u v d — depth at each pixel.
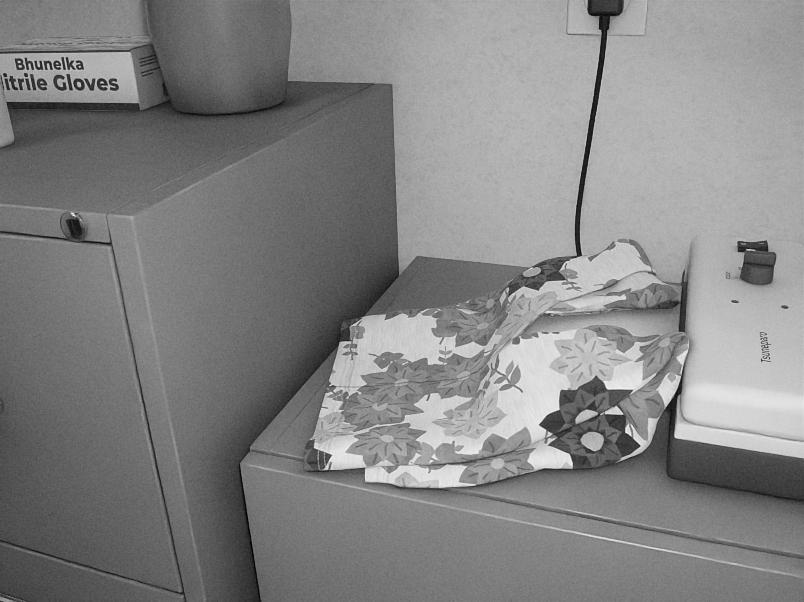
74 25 1.062
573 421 0.590
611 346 0.628
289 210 0.720
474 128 0.932
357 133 0.849
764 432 0.541
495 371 0.653
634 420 0.593
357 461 0.600
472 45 0.892
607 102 0.868
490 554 0.579
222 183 0.608
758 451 0.548
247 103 0.794
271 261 0.699
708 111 0.835
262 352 0.703
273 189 0.687
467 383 0.696
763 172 0.842
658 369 0.593
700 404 0.547
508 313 0.752
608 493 0.578
